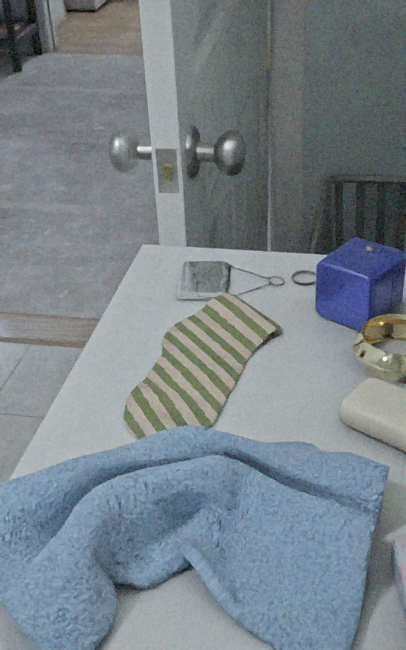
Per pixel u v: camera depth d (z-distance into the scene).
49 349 2.396
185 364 0.821
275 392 0.785
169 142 1.023
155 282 0.961
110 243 2.910
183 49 1.014
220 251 1.015
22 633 0.582
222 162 1.063
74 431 0.751
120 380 0.810
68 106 4.082
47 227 3.029
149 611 0.591
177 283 0.957
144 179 3.345
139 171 3.412
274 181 2.016
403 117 1.889
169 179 1.038
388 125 1.904
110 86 4.308
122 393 0.793
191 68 1.065
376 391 0.736
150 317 0.900
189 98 1.063
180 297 0.922
